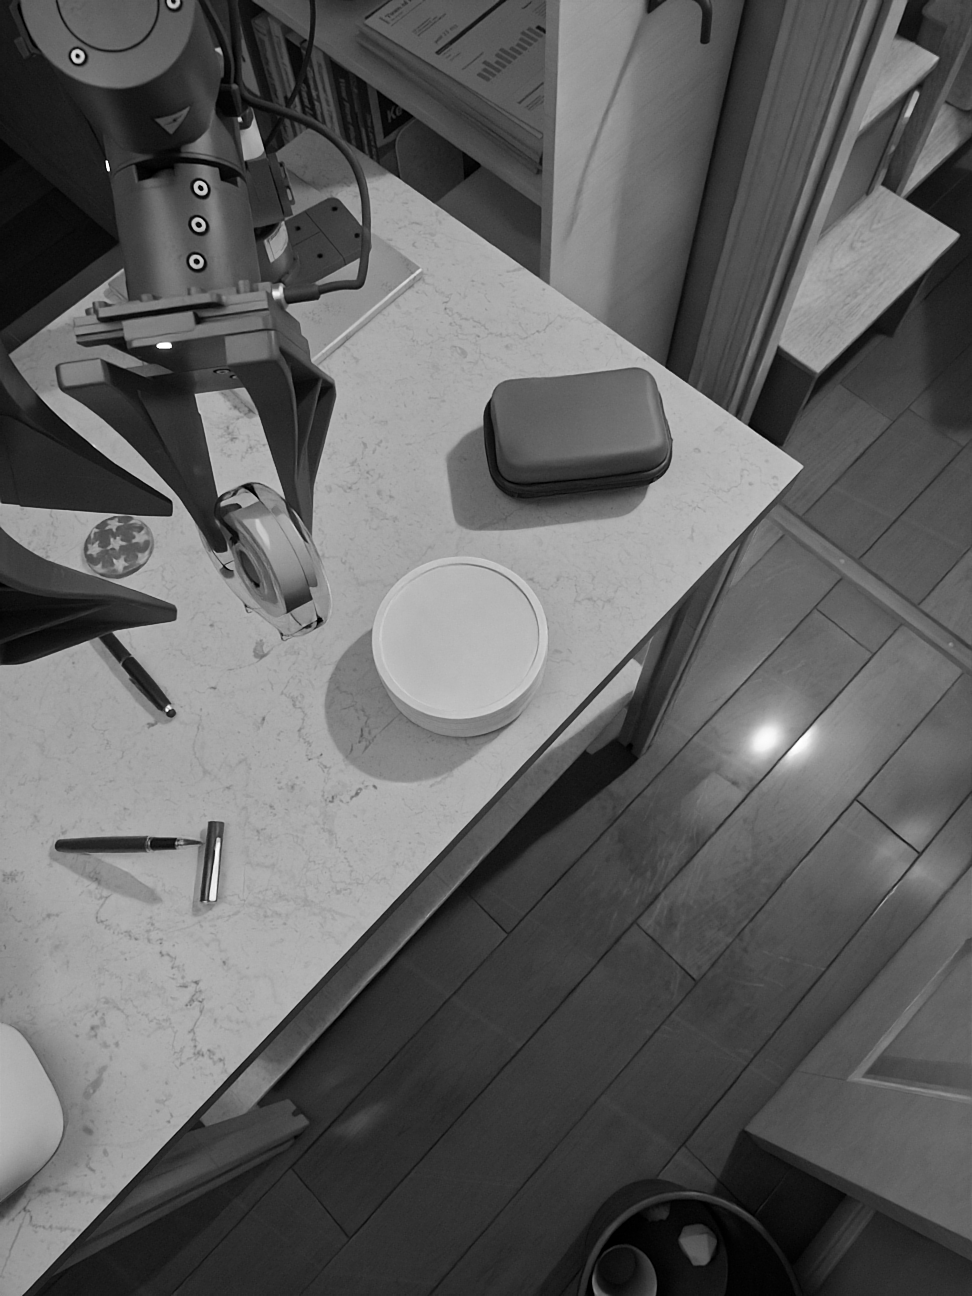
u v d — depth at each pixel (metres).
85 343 0.381
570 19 0.834
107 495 0.455
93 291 0.878
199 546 0.780
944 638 1.617
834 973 1.433
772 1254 1.077
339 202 0.882
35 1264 0.600
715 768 1.551
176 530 0.786
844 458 1.753
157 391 0.425
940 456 1.749
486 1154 1.359
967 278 1.893
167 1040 0.645
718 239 1.317
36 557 0.382
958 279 1.893
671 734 1.573
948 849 1.495
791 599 1.655
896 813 1.517
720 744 1.565
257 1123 1.172
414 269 0.864
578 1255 1.312
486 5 1.093
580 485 0.751
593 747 1.569
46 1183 0.616
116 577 0.769
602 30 0.876
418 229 0.894
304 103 1.358
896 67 1.442
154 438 0.416
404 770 0.708
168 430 0.427
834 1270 1.220
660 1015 1.419
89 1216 0.609
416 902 1.257
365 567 0.769
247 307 0.373
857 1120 1.020
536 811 1.534
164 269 0.388
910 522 1.703
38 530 0.789
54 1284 1.316
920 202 1.966
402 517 0.785
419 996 1.438
